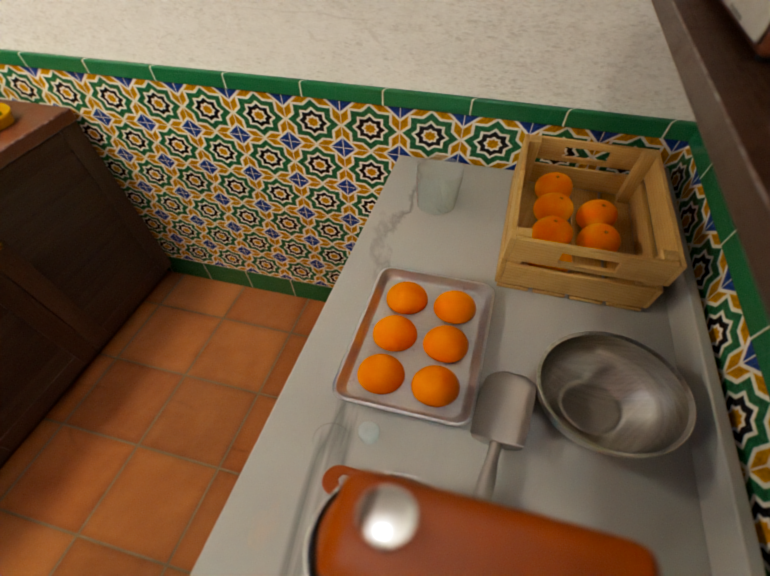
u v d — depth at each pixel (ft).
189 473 4.608
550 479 1.898
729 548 1.597
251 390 5.253
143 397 5.203
